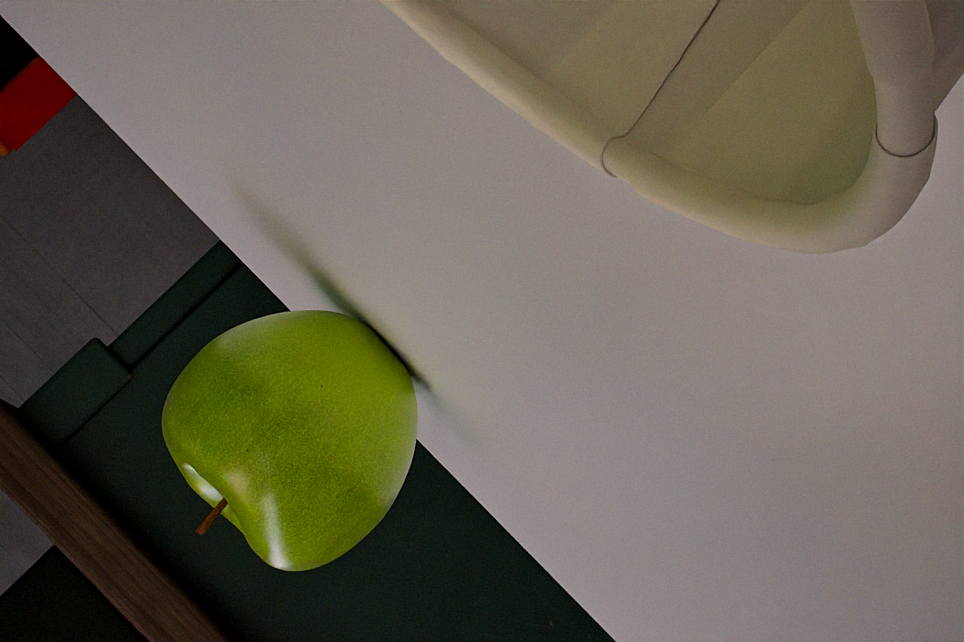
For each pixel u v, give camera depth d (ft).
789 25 0.359
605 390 1.492
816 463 1.148
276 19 1.393
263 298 4.351
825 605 1.460
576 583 2.794
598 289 1.247
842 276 0.854
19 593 4.372
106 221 16.283
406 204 1.550
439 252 1.599
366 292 2.154
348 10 1.199
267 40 1.481
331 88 1.428
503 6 0.397
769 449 1.215
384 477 2.310
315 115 1.564
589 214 1.119
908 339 0.850
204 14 1.609
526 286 1.423
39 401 4.284
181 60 1.909
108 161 16.334
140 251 16.276
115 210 16.297
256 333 2.317
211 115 2.042
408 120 1.306
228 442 2.255
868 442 1.026
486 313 1.647
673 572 1.951
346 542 2.327
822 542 1.301
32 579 4.378
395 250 1.770
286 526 2.271
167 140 2.554
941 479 0.973
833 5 0.354
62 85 7.503
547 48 0.390
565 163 1.074
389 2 0.403
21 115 7.472
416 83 1.206
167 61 1.991
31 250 16.220
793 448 1.164
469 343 1.849
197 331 4.335
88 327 16.186
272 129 1.793
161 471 4.299
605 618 2.853
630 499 1.807
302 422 2.252
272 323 2.331
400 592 4.305
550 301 1.397
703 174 0.353
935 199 0.708
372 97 1.340
